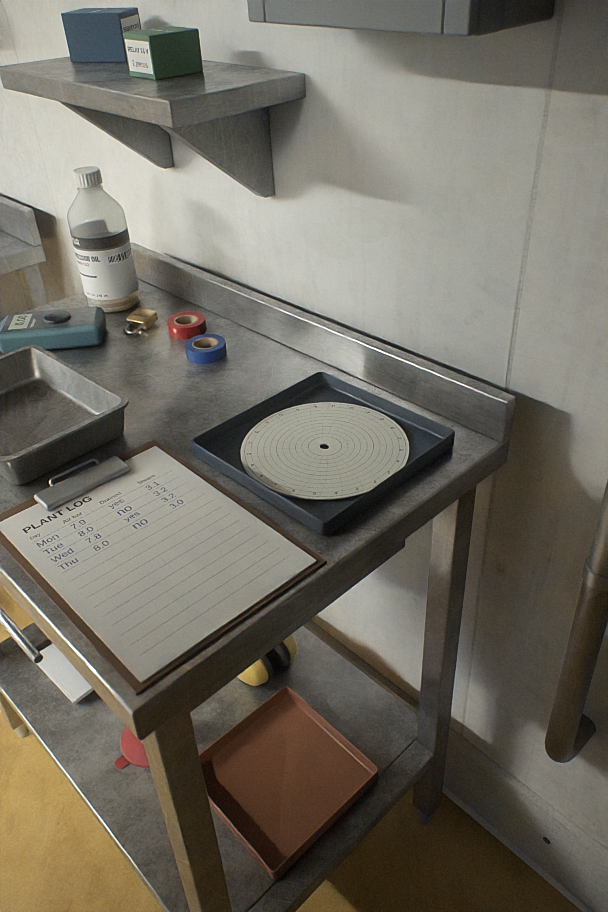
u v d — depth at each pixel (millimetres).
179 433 963
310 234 1104
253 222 1189
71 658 699
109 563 761
